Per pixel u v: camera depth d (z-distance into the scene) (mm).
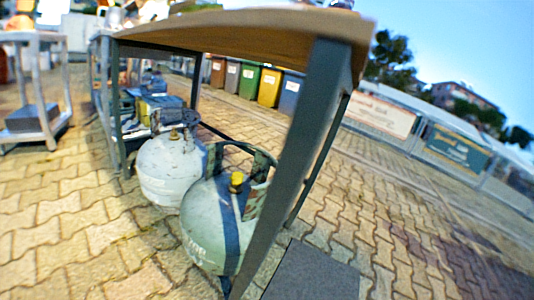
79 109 1168
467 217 1123
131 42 512
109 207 539
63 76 707
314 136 128
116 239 439
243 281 258
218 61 3755
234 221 395
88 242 366
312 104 124
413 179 1831
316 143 129
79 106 1223
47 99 1073
